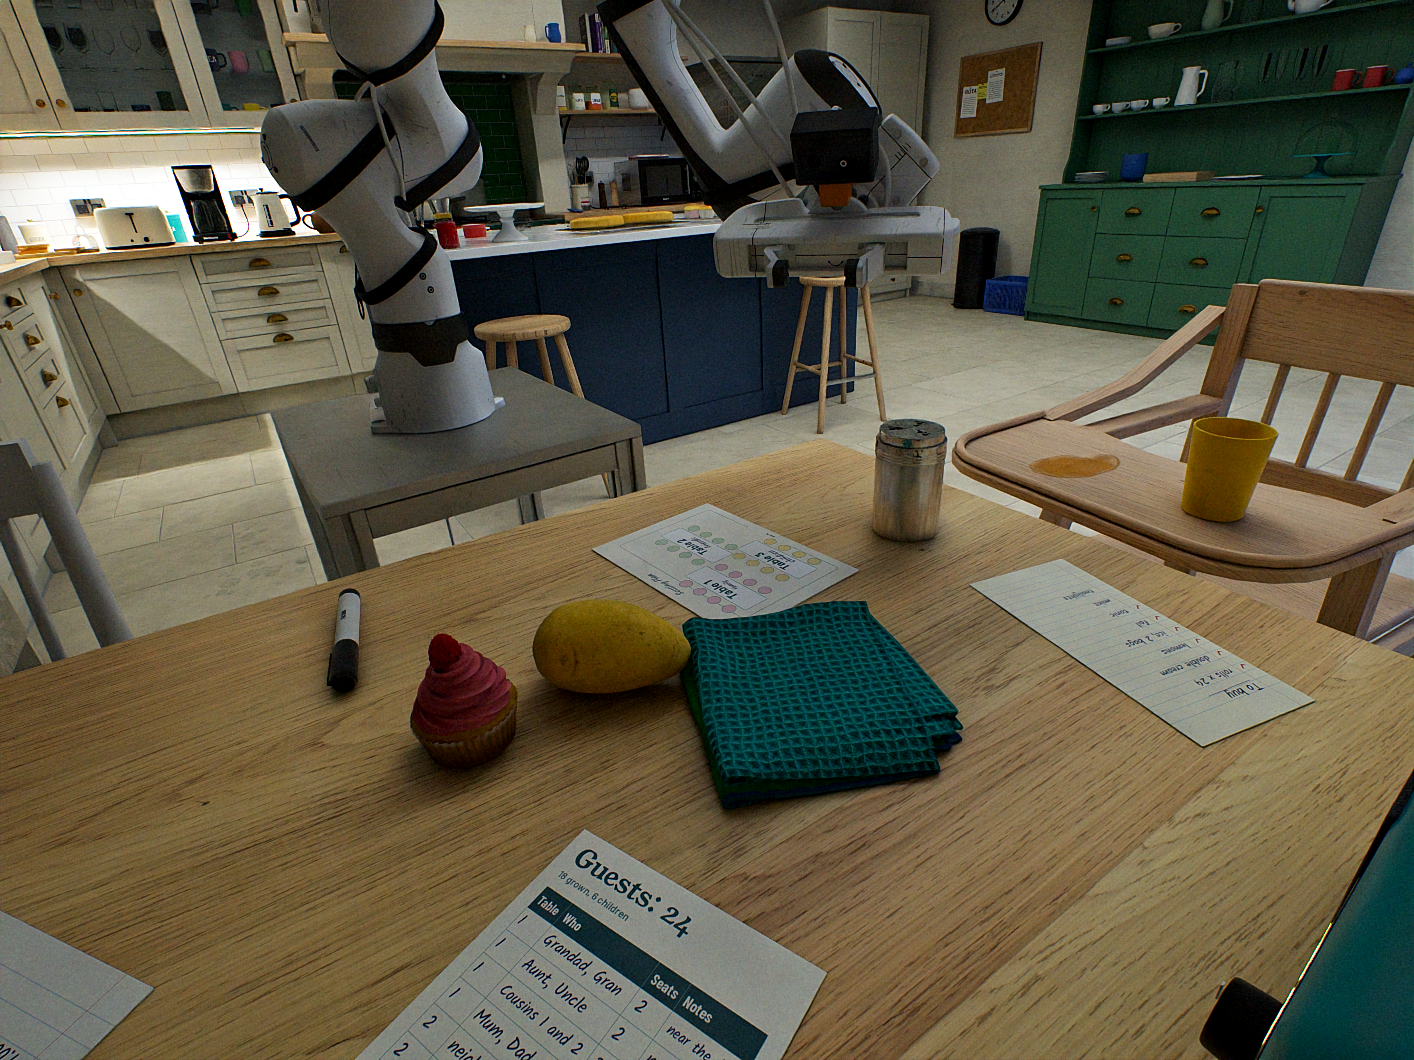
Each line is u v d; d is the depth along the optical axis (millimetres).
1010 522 701
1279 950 316
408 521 807
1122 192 4439
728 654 496
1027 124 5263
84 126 3414
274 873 381
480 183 4366
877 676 471
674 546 691
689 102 714
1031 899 344
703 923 341
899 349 4652
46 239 3598
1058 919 334
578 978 320
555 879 367
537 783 428
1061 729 445
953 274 6188
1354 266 3808
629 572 650
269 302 3856
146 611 2146
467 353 971
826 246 597
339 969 331
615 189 5066
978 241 5530
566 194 4772
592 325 2905
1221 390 1064
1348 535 642
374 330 921
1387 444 2788
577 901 355
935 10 5626
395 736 472
